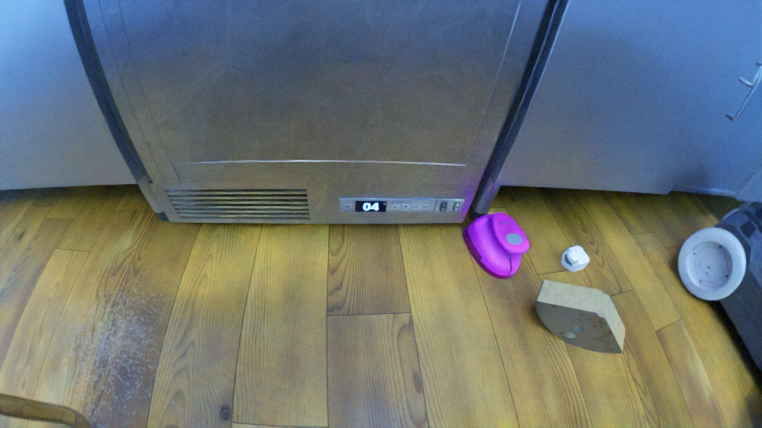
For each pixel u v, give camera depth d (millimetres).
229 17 241
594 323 370
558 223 654
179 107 306
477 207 595
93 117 278
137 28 218
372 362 391
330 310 443
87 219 474
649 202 798
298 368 369
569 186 503
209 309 406
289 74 305
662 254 619
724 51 268
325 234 551
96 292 368
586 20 269
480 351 417
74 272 379
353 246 540
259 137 362
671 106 366
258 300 435
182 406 290
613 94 352
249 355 369
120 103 277
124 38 220
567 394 364
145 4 202
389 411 341
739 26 224
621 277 549
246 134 356
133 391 280
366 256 527
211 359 351
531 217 657
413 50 301
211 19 238
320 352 391
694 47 275
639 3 241
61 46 191
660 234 681
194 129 335
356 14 263
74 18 182
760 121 412
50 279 349
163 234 491
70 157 310
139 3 199
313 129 366
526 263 555
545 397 362
